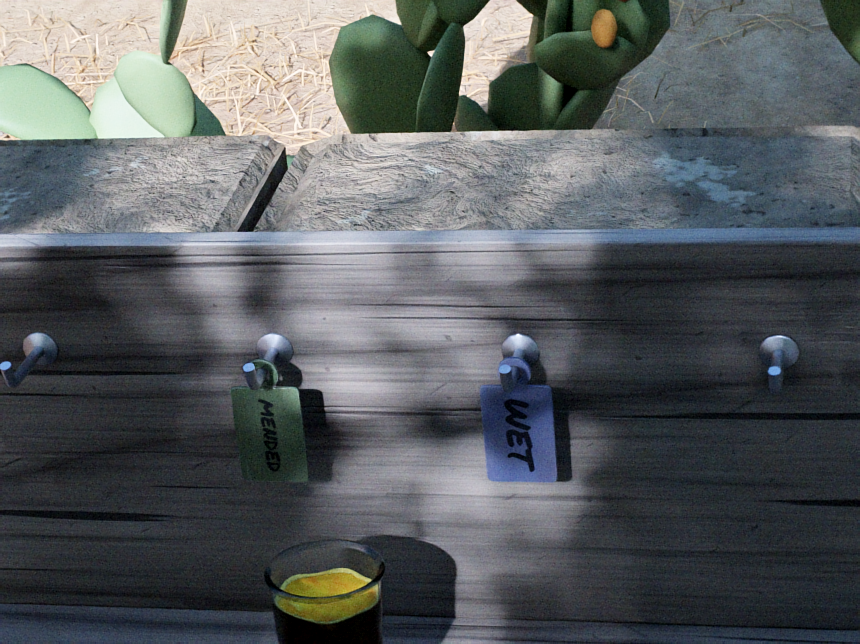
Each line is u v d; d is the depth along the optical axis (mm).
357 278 1545
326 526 1642
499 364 1516
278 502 1641
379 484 1617
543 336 1537
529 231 1522
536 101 3789
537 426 1531
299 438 1566
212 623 1683
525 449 1541
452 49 3530
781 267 1479
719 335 1510
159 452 1642
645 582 1610
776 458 1543
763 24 5068
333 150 1972
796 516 1561
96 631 1690
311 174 1937
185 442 1634
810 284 1480
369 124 3916
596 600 1625
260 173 1963
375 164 1935
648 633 1616
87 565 1702
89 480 1666
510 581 1632
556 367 1545
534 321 1533
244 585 1681
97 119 3738
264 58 5097
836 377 1507
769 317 1497
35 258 1589
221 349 1592
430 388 1573
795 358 1504
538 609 1638
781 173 1831
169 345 1599
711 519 1575
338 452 1612
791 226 1741
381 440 1600
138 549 1685
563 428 1566
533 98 3790
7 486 1683
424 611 1659
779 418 1529
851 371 1502
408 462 1604
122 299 1590
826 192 1790
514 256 1514
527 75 3782
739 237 1482
